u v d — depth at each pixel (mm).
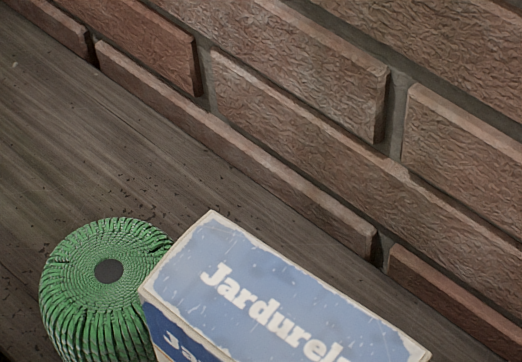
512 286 465
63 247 444
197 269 334
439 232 480
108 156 568
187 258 336
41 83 605
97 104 594
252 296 327
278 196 582
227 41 500
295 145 527
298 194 560
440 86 407
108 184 555
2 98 598
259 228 535
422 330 494
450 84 401
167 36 547
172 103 602
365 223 538
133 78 619
